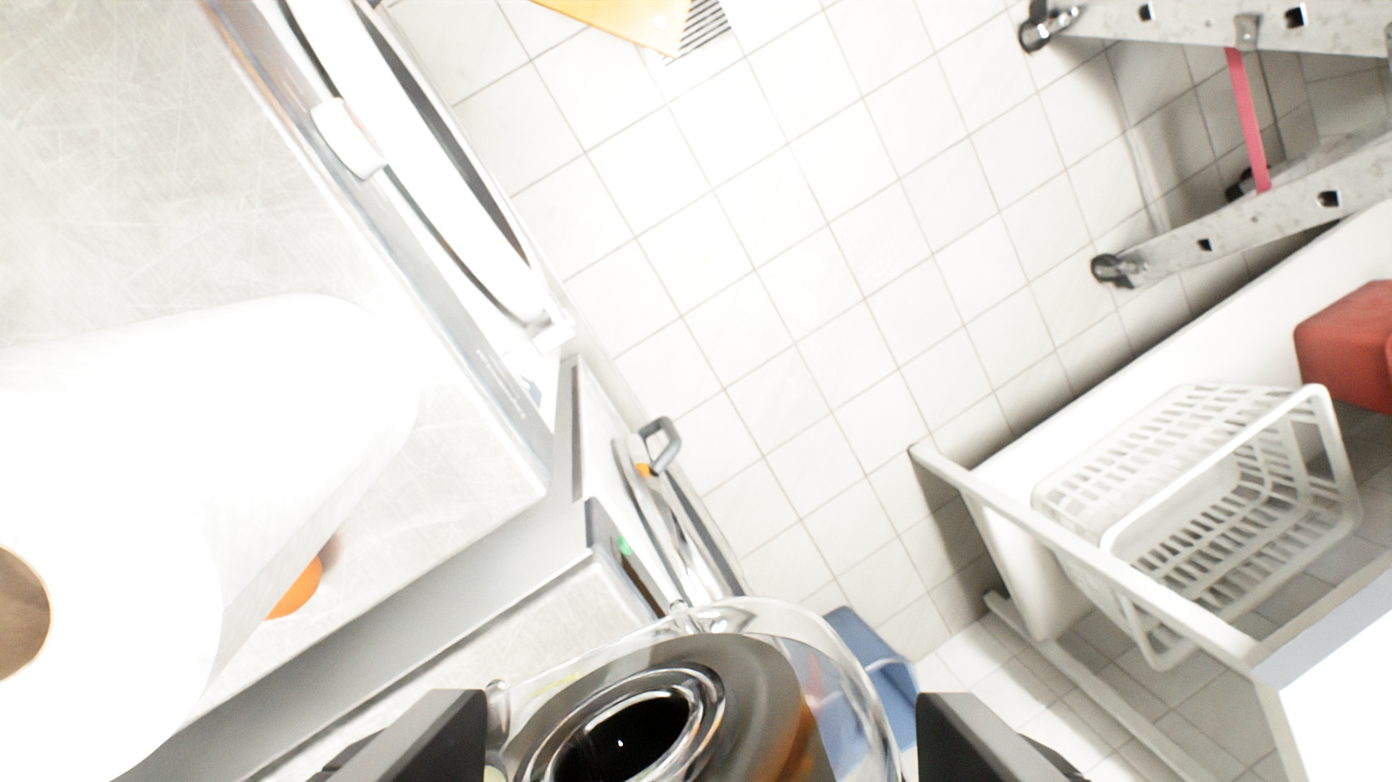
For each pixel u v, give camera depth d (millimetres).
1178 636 1424
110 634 167
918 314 1524
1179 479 1169
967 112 1450
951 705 79
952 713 77
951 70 1423
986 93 1450
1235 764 1176
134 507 162
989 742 69
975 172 1482
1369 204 1019
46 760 170
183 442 176
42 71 324
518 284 656
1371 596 746
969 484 1341
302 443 231
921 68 1408
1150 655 1235
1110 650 1477
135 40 330
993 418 1624
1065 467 1405
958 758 72
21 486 156
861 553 1622
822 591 1621
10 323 343
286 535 210
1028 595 1476
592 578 440
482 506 414
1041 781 61
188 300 357
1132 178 1570
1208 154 1601
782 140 1376
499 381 460
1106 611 1353
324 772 70
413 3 1187
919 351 1543
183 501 164
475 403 401
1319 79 1585
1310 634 745
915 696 1451
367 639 537
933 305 1527
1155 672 1385
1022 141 1491
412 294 390
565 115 1279
